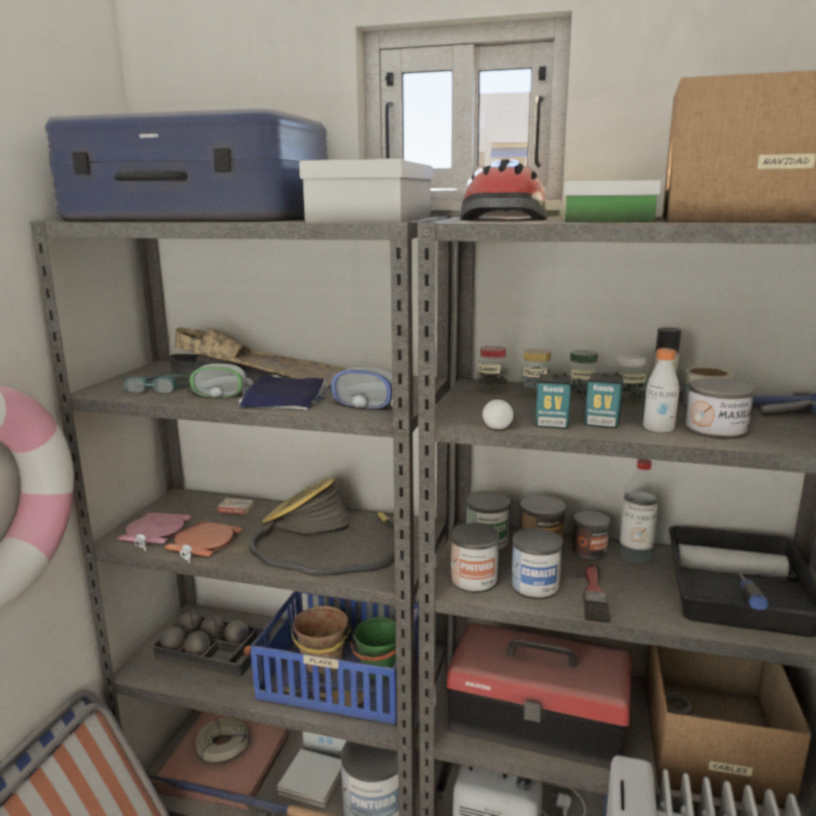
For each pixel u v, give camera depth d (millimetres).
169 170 1456
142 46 1805
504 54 1666
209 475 2130
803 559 1703
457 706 1682
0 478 1549
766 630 1426
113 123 1456
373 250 1793
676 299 1631
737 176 1208
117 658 1988
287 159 1457
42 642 1705
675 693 1821
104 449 1873
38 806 1601
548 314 1720
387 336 1849
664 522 1789
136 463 2009
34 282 1603
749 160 1196
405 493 1493
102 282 1820
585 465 1803
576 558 1721
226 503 2003
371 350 1872
